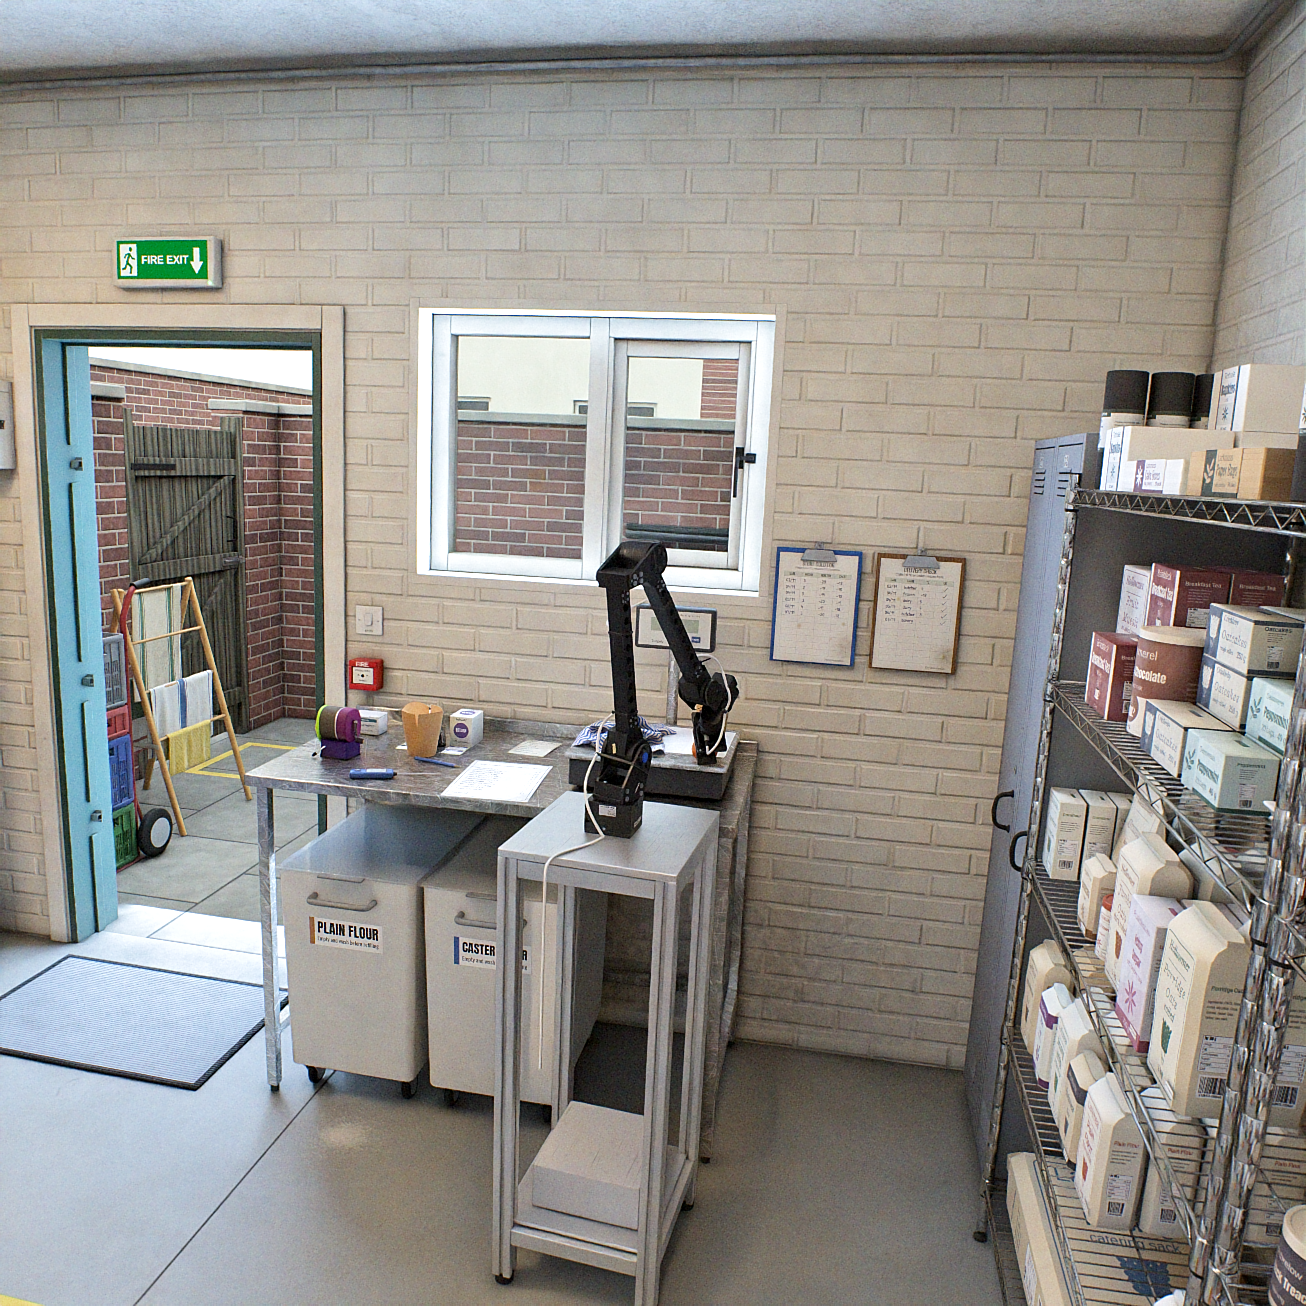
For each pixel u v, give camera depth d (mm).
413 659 3042
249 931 3604
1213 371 2499
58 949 3394
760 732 2891
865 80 2551
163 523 5233
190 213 2929
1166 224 2484
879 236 2609
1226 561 1990
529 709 3004
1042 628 2281
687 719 2923
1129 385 1857
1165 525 1999
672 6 2330
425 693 3054
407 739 2713
